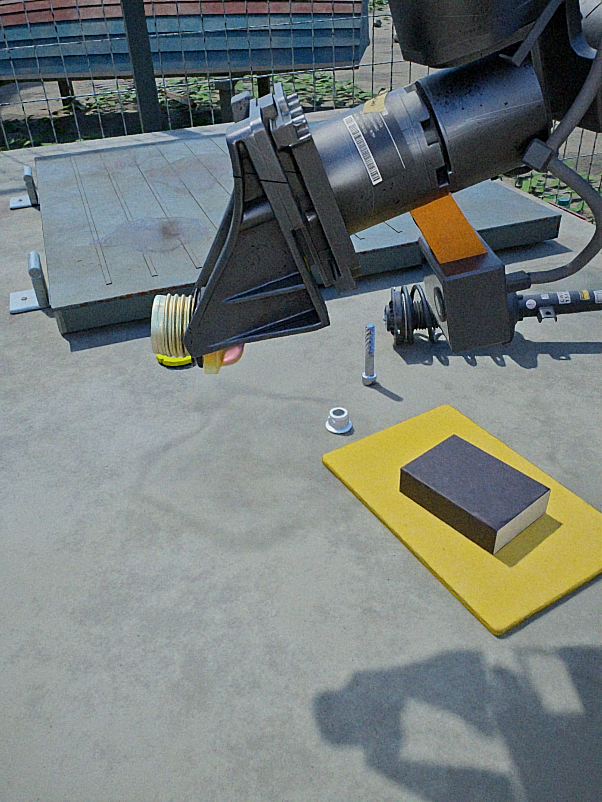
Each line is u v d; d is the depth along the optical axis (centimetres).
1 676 46.0
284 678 44.9
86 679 45.5
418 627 47.7
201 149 138.2
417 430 65.3
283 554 53.9
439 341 80.2
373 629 47.7
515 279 37.0
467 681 44.2
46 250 96.4
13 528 57.6
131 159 134.2
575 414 67.3
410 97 31.9
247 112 35.8
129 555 54.5
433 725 41.8
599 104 31.2
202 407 71.1
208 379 75.5
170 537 55.9
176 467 63.3
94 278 87.7
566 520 54.7
